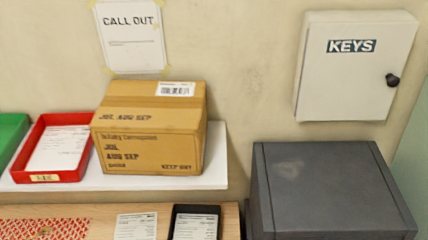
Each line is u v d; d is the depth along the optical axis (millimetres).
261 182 1067
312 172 1094
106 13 938
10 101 1116
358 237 962
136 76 1062
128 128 885
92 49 1007
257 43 997
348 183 1059
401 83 1078
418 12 943
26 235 1306
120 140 911
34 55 1018
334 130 1191
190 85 1019
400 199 1012
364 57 932
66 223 1342
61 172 944
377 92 999
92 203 1420
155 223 1337
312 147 1177
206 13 944
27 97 1107
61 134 1111
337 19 893
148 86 1018
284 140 1218
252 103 1123
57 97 1108
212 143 1082
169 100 967
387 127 1184
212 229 1306
